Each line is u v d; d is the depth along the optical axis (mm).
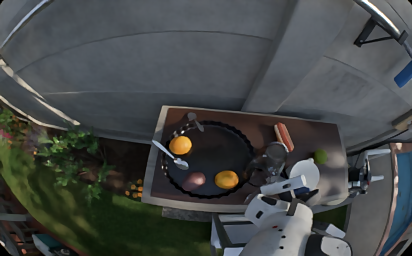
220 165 464
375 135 784
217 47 353
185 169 450
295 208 175
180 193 418
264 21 250
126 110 781
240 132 492
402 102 306
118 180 1229
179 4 227
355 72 310
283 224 149
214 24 279
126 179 1241
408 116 330
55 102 726
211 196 411
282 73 361
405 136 693
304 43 248
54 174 1150
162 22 276
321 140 510
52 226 750
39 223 695
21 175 995
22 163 1083
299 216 158
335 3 118
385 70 228
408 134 623
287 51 285
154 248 907
